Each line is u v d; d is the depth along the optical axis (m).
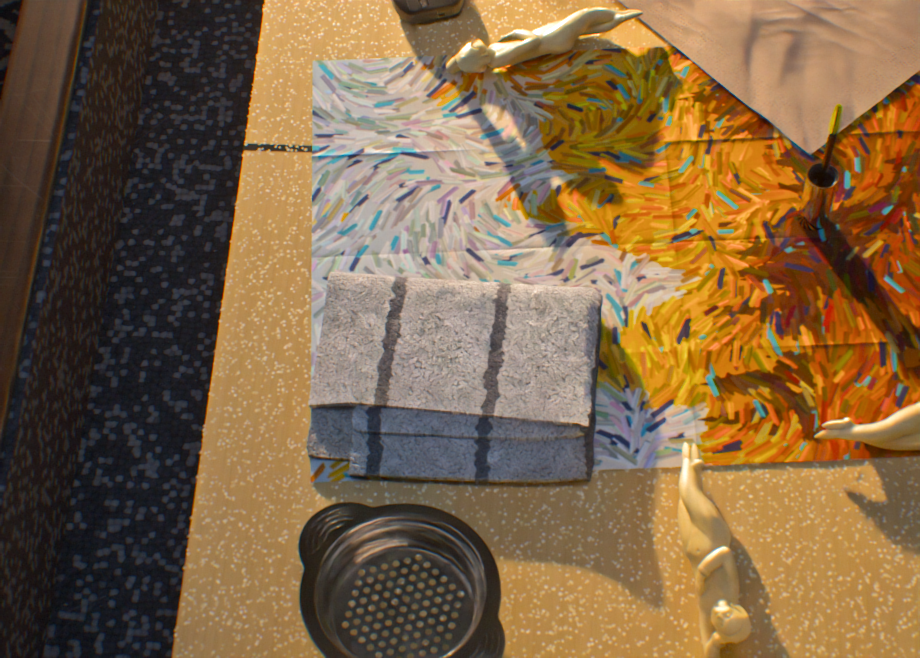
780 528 1.061
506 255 1.151
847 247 1.151
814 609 1.036
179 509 1.168
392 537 1.050
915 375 1.107
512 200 1.171
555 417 1.076
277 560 1.054
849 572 1.047
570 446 1.077
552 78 1.218
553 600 1.041
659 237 1.156
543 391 1.086
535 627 1.033
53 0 1.192
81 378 1.188
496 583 1.017
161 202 1.281
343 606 1.039
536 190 1.175
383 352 1.100
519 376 1.091
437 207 1.169
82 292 1.183
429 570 1.049
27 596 1.085
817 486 1.073
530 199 1.171
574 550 1.055
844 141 1.190
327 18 1.245
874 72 1.215
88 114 1.182
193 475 1.179
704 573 1.025
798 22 1.232
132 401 1.206
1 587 1.034
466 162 1.186
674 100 1.208
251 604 1.042
